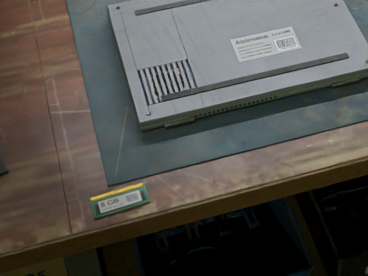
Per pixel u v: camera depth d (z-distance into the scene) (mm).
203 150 1086
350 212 1628
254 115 1129
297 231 1533
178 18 1228
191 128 1112
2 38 1232
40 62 1200
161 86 1138
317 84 1149
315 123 1120
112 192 1038
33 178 1055
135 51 1179
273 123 1119
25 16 1266
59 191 1042
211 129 1111
